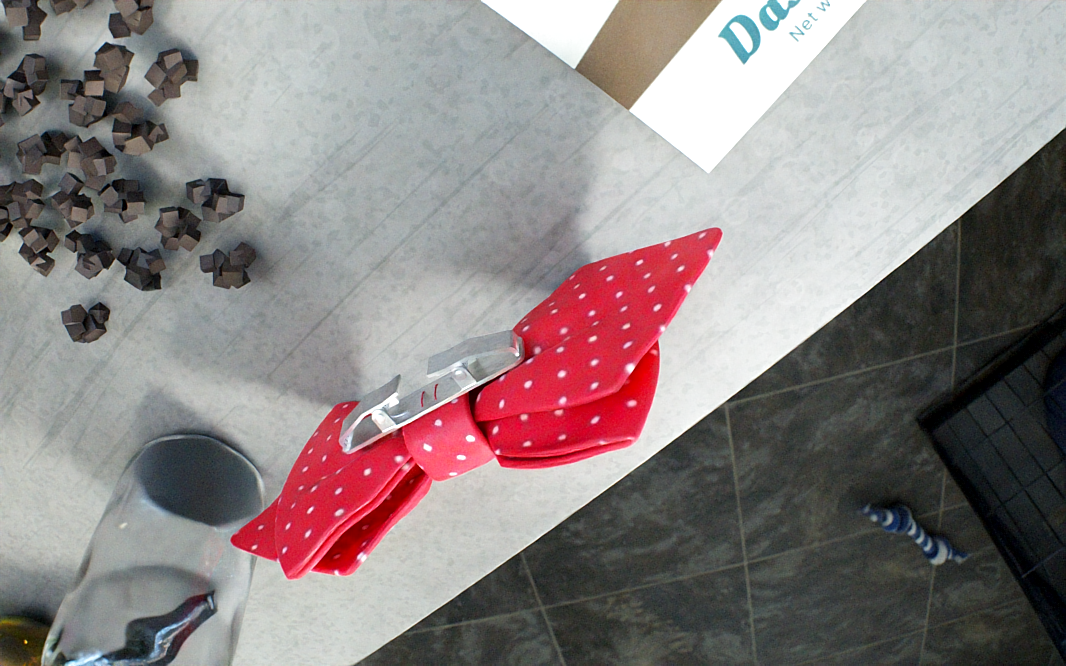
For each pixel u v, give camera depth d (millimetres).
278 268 179
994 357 1348
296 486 176
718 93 160
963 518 1565
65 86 148
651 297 150
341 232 175
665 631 1684
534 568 1554
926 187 176
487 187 172
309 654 252
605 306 159
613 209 176
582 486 217
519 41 156
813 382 1352
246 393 196
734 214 178
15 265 174
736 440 1409
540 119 164
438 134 165
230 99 158
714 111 162
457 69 158
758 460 1437
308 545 155
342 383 196
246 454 206
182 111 159
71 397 194
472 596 1589
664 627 1677
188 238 162
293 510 167
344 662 254
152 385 194
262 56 154
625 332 148
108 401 196
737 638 1716
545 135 166
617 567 1565
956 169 174
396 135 164
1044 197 1185
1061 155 1147
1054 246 1233
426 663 1703
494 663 1713
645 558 1556
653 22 152
